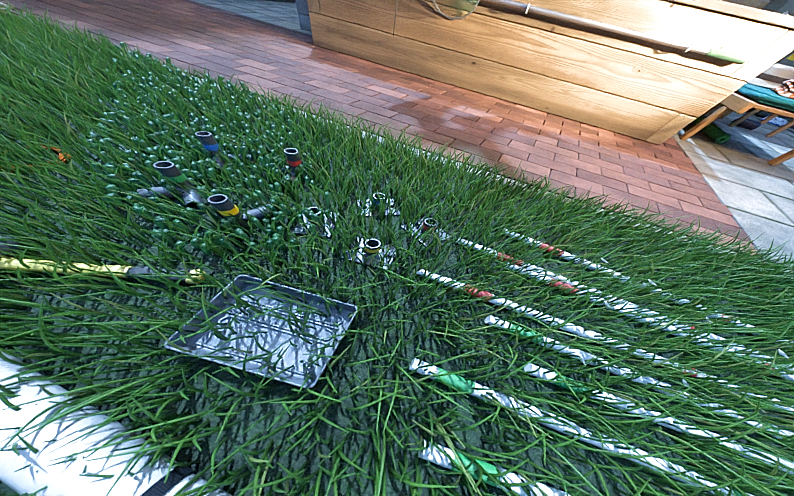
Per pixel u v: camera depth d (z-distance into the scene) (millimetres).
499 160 861
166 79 700
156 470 218
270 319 358
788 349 441
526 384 360
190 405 282
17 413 219
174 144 561
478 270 495
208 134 526
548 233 567
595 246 556
